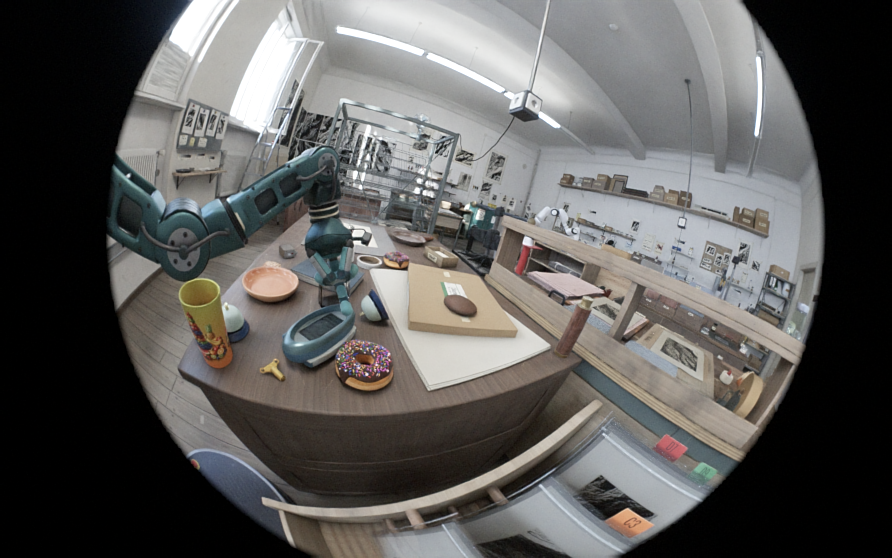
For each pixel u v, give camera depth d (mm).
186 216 99
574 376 576
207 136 1004
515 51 2806
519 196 7935
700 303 292
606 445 186
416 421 290
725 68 683
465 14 1895
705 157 2664
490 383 369
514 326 562
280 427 175
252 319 279
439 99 5659
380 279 675
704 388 264
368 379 259
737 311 190
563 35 2040
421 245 1263
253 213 204
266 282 398
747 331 145
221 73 787
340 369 259
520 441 648
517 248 1088
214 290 174
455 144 1627
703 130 2083
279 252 576
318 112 4398
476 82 4286
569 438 243
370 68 4227
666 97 2097
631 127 3620
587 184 5569
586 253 631
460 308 547
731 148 1768
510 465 175
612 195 5100
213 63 578
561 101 3965
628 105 2952
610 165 5205
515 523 93
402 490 409
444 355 416
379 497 380
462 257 1513
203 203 1225
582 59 2389
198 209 130
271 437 165
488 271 1354
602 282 2695
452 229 6453
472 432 395
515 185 7731
